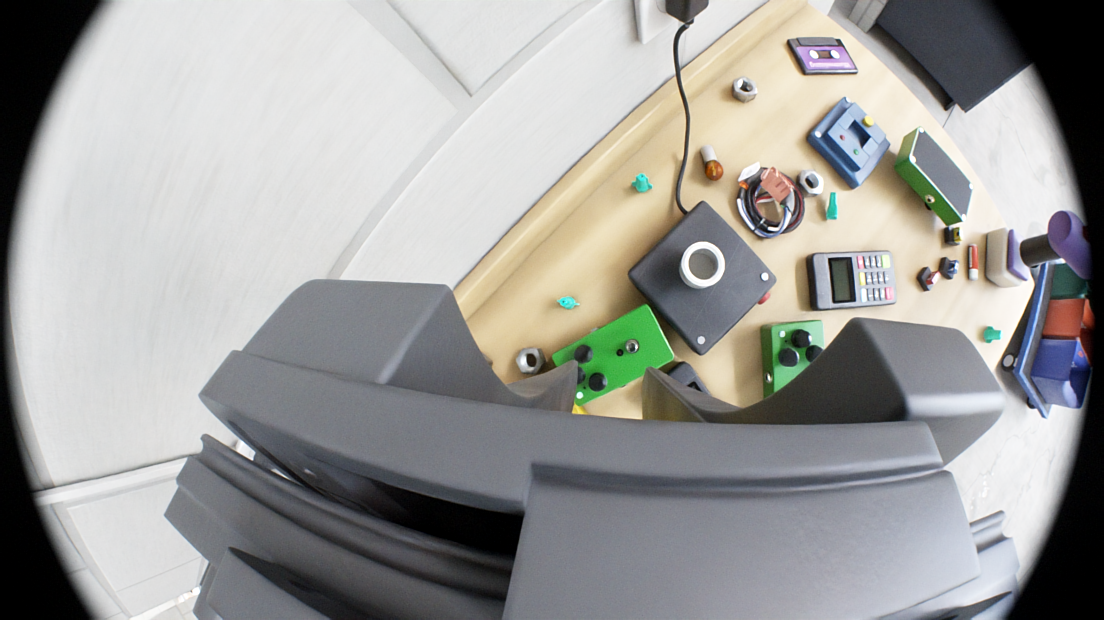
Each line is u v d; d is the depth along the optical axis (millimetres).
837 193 320
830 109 316
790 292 341
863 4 795
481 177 270
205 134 90
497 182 291
